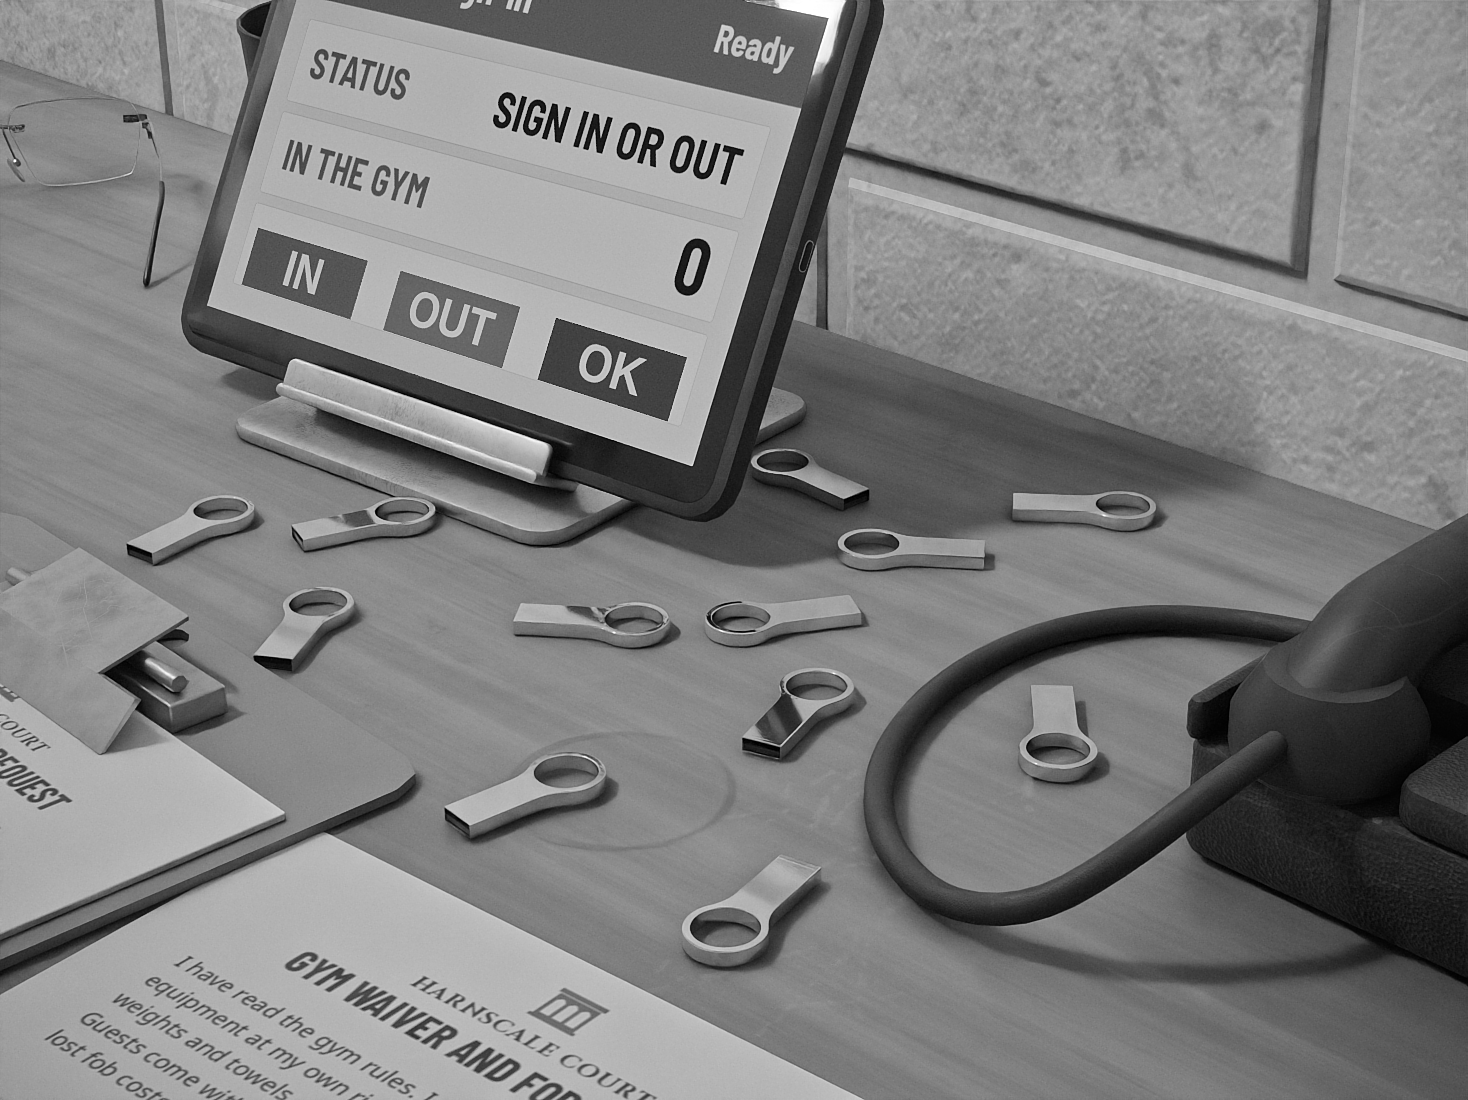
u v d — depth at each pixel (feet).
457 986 2.119
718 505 2.744
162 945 2.172
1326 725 2.117
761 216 2.748
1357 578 2.205
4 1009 2.097
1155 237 3.011
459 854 2.294
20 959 2.149
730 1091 1.998
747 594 2.721
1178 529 2.849
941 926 2.194
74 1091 2.005
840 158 2.733
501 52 2.966
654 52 2.849
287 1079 2.016
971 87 3.101
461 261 2.962
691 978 2.132
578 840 2.313
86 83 4.334
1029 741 2.428
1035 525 2.859
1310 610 2.683
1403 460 2.866
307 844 2.303
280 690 2.524
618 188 2.854
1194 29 2.868
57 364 3.273
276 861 2.280
